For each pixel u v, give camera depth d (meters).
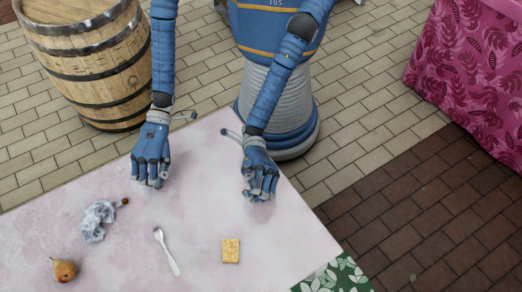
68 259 1.214
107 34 1.896
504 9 1.863
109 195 1.343
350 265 1.190
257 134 1.388
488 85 2.141
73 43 1.852
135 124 2.475
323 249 1.222
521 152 2.148
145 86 2.282
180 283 1.167
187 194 1.341
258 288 1.155
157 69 1.253
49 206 1.321
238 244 1.217
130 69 2.109
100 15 1.815
